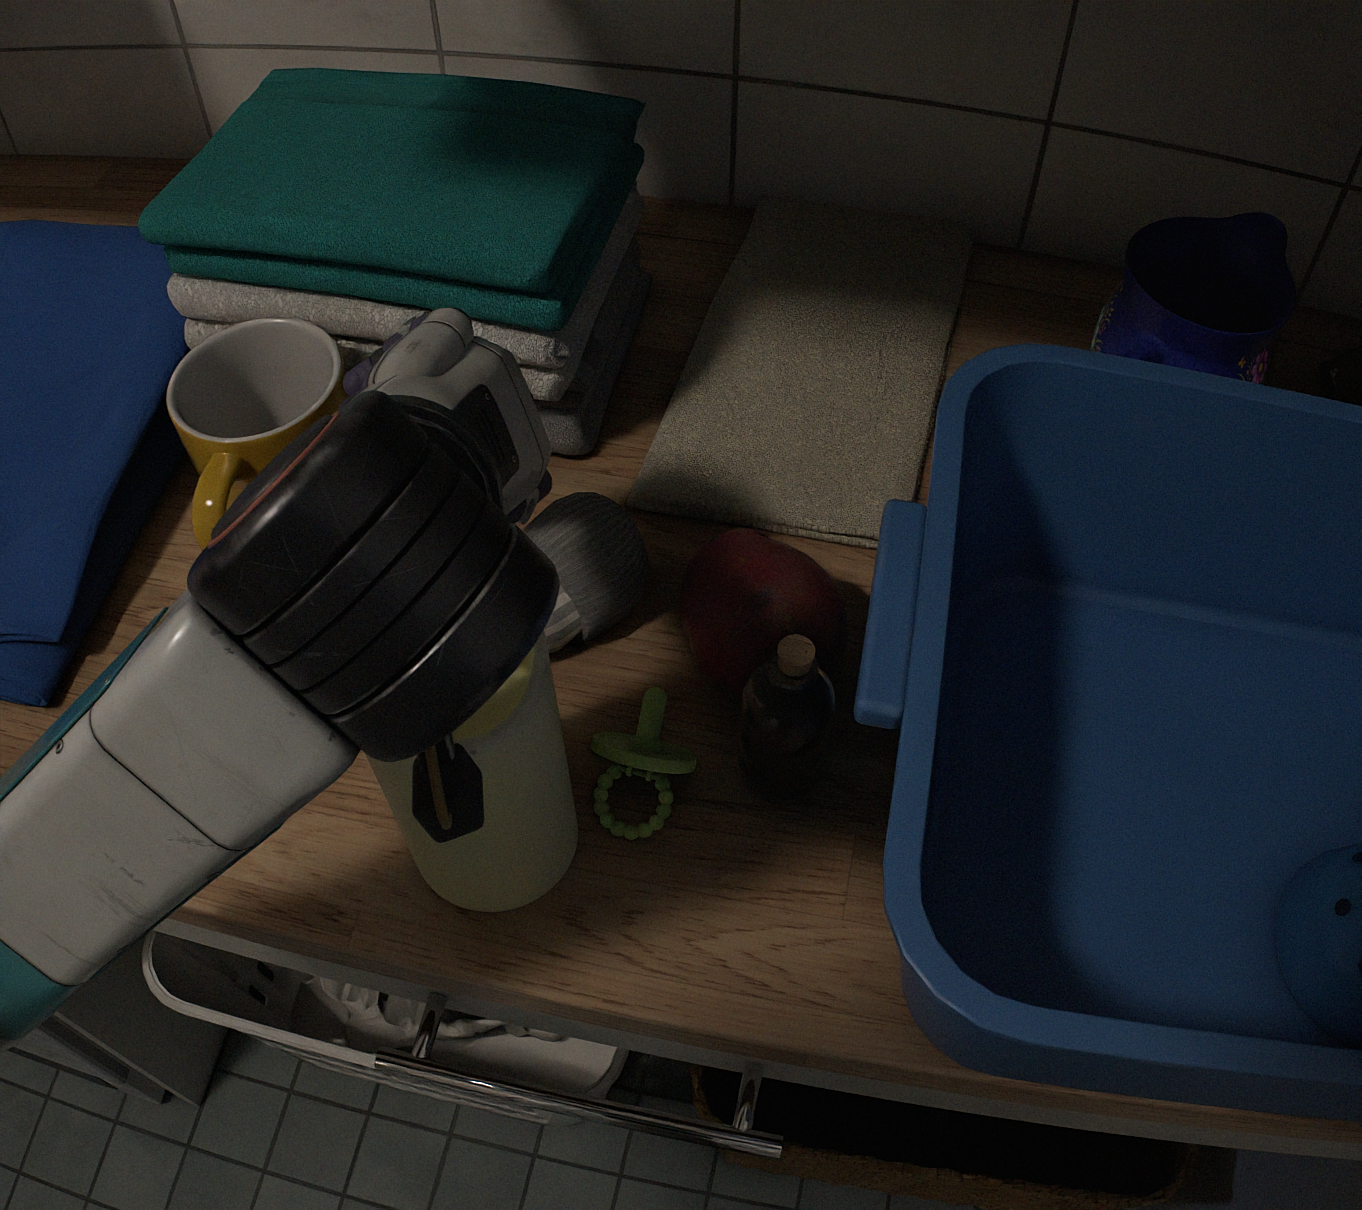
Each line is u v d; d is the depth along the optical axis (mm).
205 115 824
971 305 746
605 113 613
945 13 657
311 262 583
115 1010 1097
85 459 612
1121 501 564
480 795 373
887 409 678
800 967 504
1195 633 596
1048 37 653
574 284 584
